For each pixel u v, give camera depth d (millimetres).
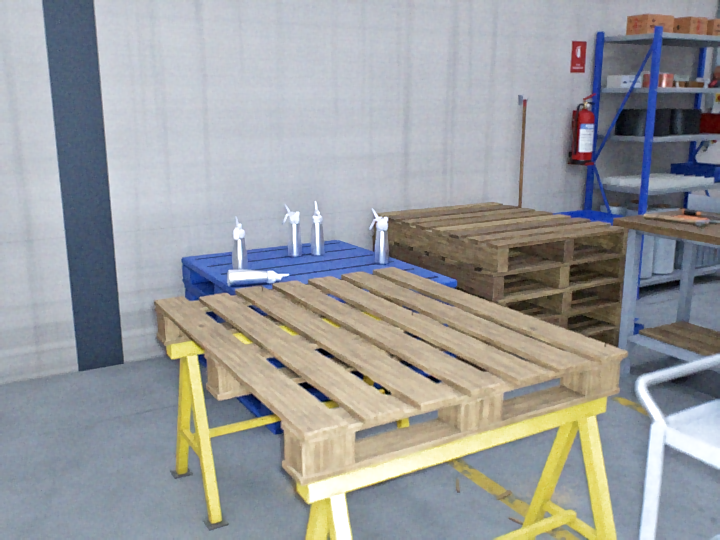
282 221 4344
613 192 5769
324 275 3603
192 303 2482
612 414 3379
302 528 2488
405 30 4509
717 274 6037
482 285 3739
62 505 2628
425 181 4818
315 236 4021
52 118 3592
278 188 4288
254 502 2647
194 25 3851
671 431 1336
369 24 4374
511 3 4882
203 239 4116
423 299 2529
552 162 5367
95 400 3537
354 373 3407
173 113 3888
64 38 3545
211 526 2489
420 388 1758
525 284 4002
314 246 4033
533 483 2777
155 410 3424
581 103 5263
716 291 5510
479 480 2798
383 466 1699
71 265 3776
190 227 4063
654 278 5412
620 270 4124
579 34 5248
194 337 2146
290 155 4284
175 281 4082
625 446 3070
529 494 2699
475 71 4844
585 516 2558
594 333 4113
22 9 3432
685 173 5802
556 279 3916
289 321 2282
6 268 3623
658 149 5939
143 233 3936
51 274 3738
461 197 4999
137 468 2890
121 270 3916
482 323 2261
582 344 2070
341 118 4406
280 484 2770
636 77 5071
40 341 3777
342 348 2037
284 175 4290
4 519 2541
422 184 4810
